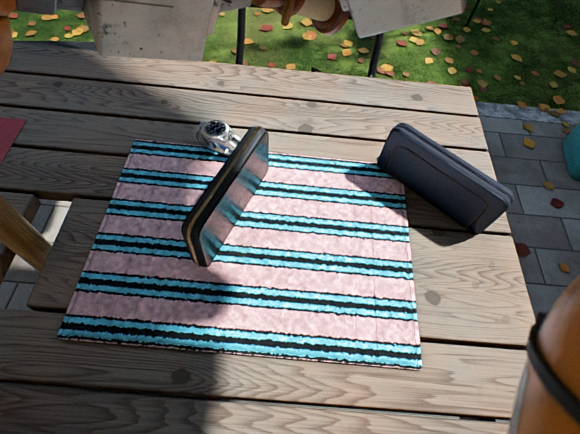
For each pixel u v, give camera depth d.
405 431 0.436
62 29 1.946
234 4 0.281
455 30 2.187
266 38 2.024
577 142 1.640
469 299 0.527
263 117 0.684
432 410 0.450
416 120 0.707
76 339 0.460
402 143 0.559
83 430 0.415
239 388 0.448
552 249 1.448
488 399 0.460
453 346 0.491
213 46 1.958
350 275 0.529
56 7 0.242
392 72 1.935
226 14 2.115
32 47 0.742
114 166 0.605
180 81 0.719
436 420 0.444
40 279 0.500
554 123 1.824
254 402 1.102
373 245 0.556
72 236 0.536
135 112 0.669
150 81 0.714
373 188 0.612
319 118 0.693
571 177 1.648
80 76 0.709
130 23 0.225
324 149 0.654
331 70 1.921
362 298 0.512
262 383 0.452
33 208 0.568
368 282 0.525
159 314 0.482
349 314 0.499
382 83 0.757
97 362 0.452
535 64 2.067
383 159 0.606
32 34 1.896
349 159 0.646
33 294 0.489
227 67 0.750
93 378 0.443
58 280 0.501
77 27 1.963
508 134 1.762
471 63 2.032
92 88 0.693
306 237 0.556
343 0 0.240
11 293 1.220
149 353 0.461
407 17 0.234
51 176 0.586
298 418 0.435
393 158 0.591
